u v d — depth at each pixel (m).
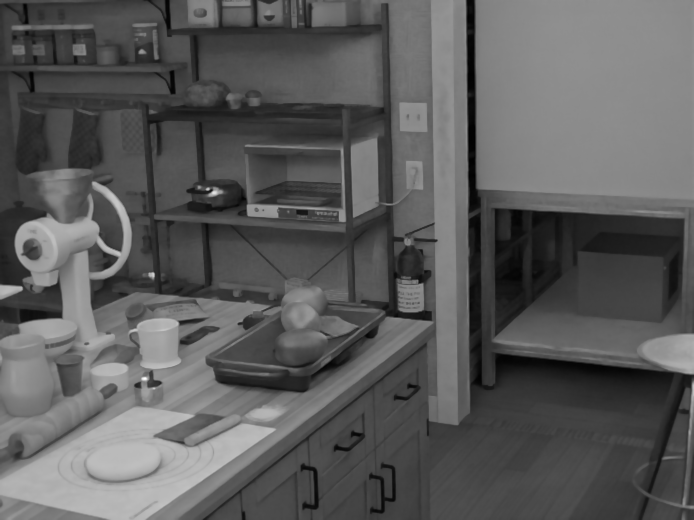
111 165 5.324
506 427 4.810
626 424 4.809
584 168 4.825
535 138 4.884
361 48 4.679
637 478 4.304
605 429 4.765
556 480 4.310
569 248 6.342
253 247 5.073
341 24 4.480
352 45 4.692
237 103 4.636
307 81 4.812
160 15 5.038
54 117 5.400
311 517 2.620
